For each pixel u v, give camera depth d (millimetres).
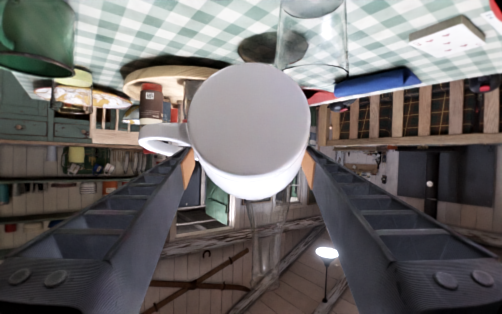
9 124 1789
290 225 4011
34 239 65
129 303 67
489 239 2995
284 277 3891
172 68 438
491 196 3070
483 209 3156
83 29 348
